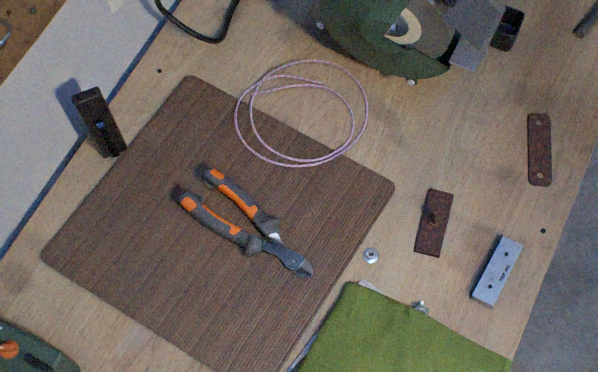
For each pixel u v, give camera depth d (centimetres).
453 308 97.1
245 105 109.1
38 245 101.1
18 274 99.4
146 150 106.3
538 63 112.2
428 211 102.0
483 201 103.2
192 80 110.9
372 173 104.5
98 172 105.4
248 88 110.3
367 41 97.7
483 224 101.8
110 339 95.8
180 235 101.0
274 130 107.4
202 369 94.2
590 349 185.4
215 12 116.4
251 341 95.1
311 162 105.3
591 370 183.4
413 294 97.9
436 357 92.7
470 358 93.0
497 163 105.5
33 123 98.4
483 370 92.4
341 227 101.3
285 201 102.9
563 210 102.6
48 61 96.0
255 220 99.6
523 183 104.2
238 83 111.2
